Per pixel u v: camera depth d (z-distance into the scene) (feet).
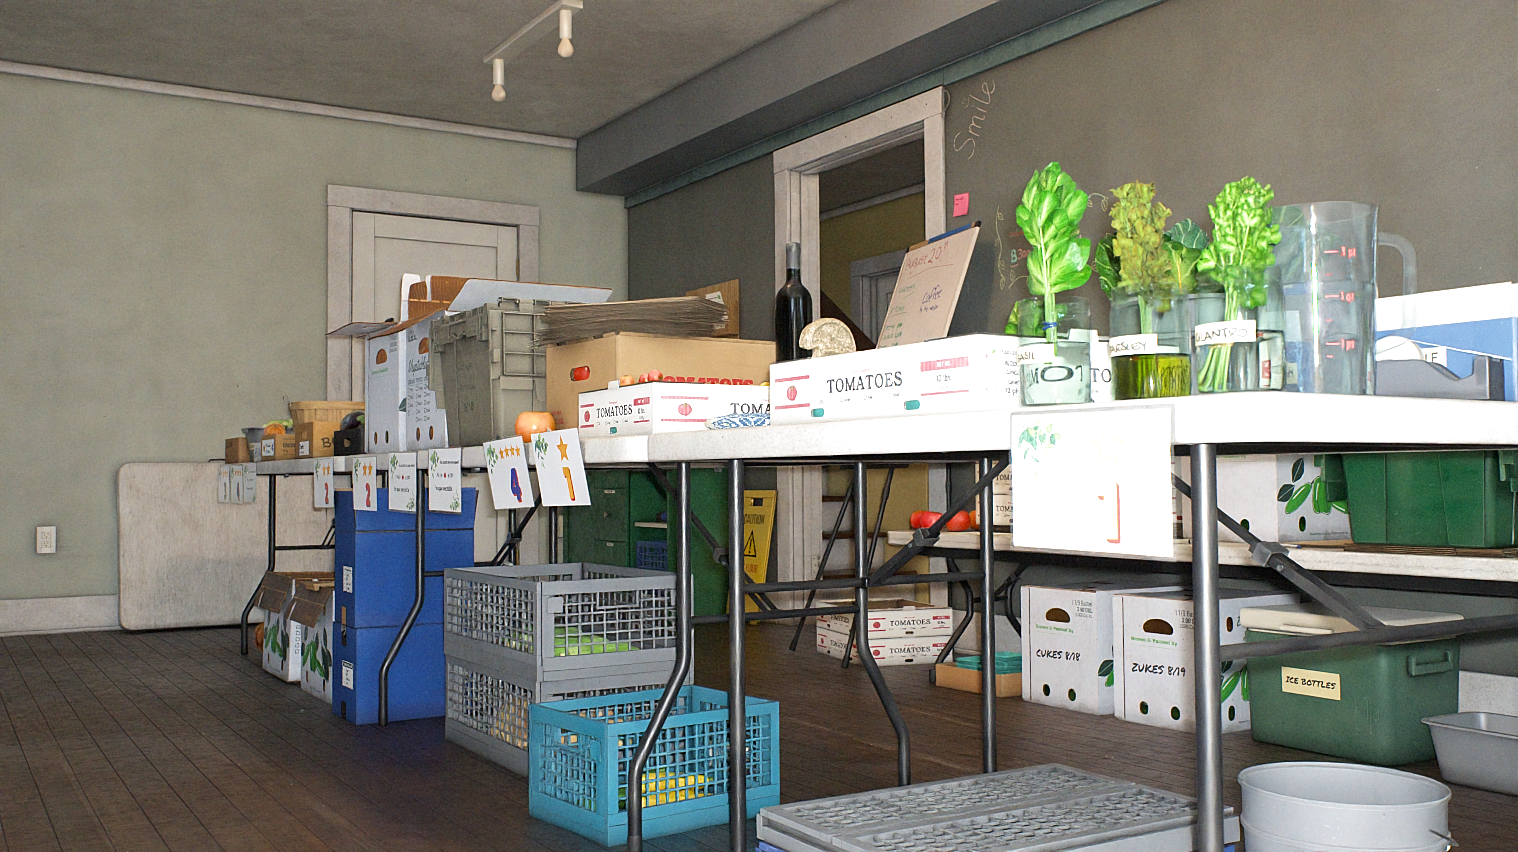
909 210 28.576
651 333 8.797
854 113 18.760
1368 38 12.169
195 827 8.515
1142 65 14.425
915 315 16.763
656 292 23.894
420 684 12.375
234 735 11.616
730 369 9.096
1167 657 11.602
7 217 19.586
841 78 17.658
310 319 21.808
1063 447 4.568
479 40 18.871
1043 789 7.104
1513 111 11.048
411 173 22.784
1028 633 13.058
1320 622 10.455
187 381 20.791
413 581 12.370
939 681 14.060
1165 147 14.141
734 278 21.606
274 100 21.545
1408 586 9.738
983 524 8.000
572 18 18.002
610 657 10.046
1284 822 5.422
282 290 21.594
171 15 17.774
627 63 19.960
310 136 21.919
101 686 14.493
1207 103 13.686
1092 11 14.958
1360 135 12.222
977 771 9.975
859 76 17.576
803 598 20.073
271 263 21.520
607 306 8.769
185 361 20.787
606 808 8.008
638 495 21.590
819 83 17.873
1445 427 4.378
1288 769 6.024
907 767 8.818
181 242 20.822
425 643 12.415
